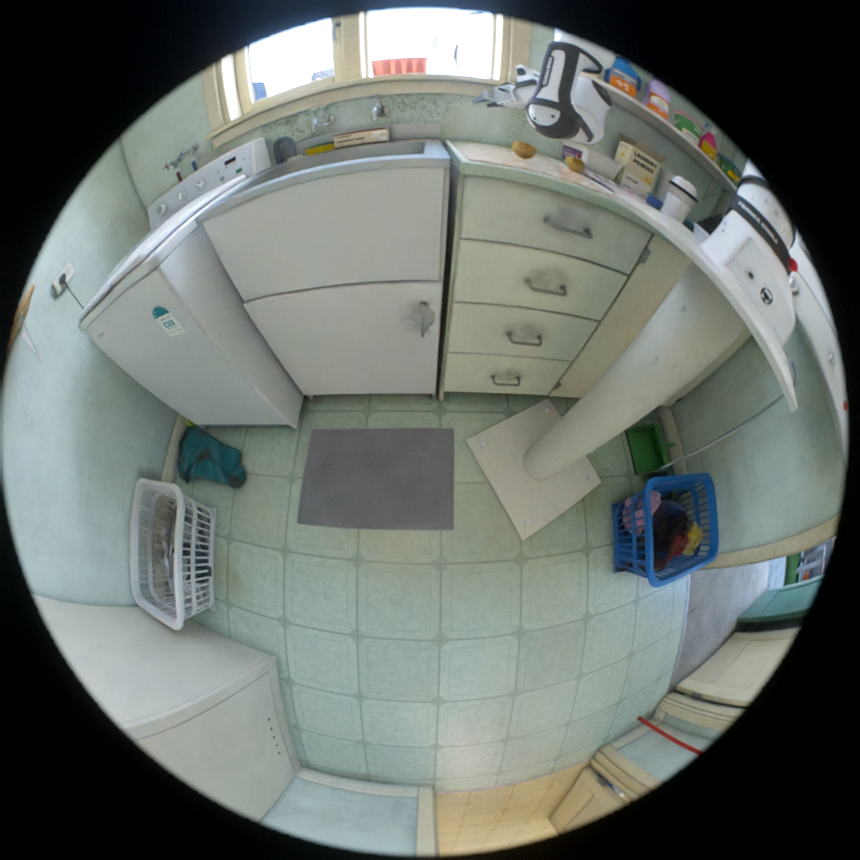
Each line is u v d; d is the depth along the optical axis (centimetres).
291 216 36.7
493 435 103.7
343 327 69.2
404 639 74.8
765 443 37.8
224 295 50.1
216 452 95.2
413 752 49.9
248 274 48.1
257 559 84.2
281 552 86.1
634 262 39.4
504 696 62.8
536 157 39.8
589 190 26.9
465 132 45.9
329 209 37.0
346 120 39.2
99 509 43.3
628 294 48.7
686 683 38.1
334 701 61.3
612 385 45.3
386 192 34.8
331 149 45.1
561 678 63.8
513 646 72.4
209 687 30.8
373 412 109.2
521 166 27.4
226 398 76.0
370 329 70.5
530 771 37.3
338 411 109.4
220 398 75.8
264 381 76.8
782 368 7.1
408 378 93.8
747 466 47.9
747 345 43.4
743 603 51.4
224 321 52.6
